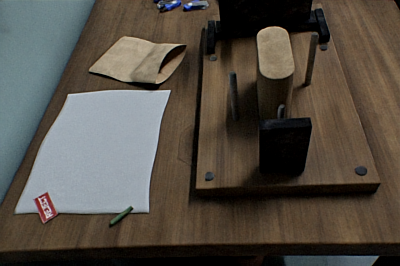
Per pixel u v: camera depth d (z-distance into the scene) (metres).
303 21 0.639
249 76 0.586
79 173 0.527
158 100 0.611
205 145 0.501
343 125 0.492
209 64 0.622
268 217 0.442
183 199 0.475
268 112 0.490
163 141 0.549
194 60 0.674
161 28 0.761
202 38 0.717
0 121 0.528
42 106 0.634
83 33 0.787
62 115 0.616
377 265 0.648
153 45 0.721
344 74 0.593
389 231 0.413
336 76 0.558
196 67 0.659
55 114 0.622
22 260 0.488
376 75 0.581
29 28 0.613
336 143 0.474
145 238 0.445
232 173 0.463
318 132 0.490
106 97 0.633
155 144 0.545
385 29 0.655
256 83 0.573
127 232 0.454
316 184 0.438
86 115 0.609
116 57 0.690
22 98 0.581
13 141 0.553
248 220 0.443
